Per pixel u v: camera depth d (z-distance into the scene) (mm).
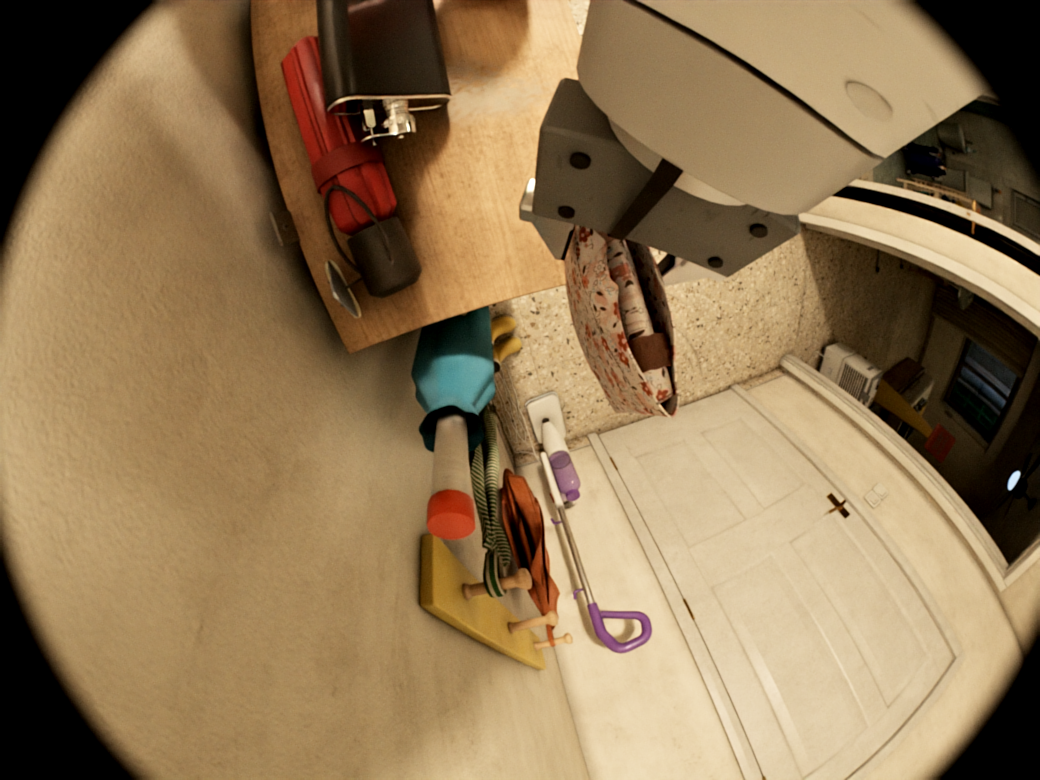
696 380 1683
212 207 106
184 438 87
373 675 147
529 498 854
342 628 147
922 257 537
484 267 248
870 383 1375
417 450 413
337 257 215
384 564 234
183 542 70
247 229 146
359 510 230
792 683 515
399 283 199
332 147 133
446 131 179
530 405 1515
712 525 1129
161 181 58
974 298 1147
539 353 1412
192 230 93
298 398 193
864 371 1415
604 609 973
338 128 129
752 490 1198
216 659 55
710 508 1195
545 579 699
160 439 72
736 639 731
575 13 578
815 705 404
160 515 62
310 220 191
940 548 490
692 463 1417
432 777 115
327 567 164
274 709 64
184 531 72
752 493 1188
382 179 169
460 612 303
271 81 104
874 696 282
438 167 195
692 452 1481
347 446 245
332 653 126
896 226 613
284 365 183
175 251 82
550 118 64
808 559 847
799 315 1576
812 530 934
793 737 352
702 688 635
